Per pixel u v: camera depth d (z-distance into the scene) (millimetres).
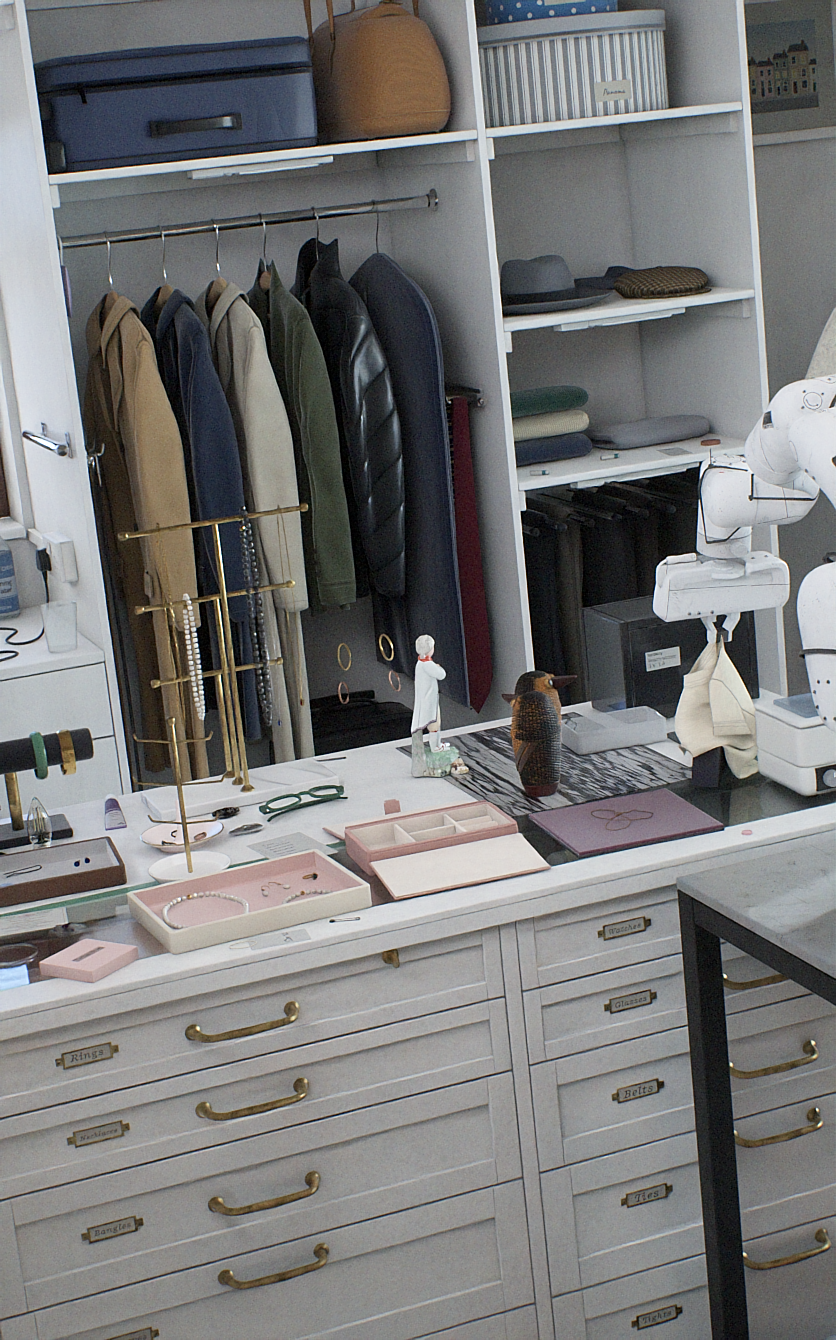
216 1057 2750
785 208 5529
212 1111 2737
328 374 4789
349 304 4640
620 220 5379
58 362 4431
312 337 4600
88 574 4523
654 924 2943
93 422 4907
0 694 4454
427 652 3355
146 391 4477
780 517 3026
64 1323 2744
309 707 4810
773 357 5593
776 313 5574
